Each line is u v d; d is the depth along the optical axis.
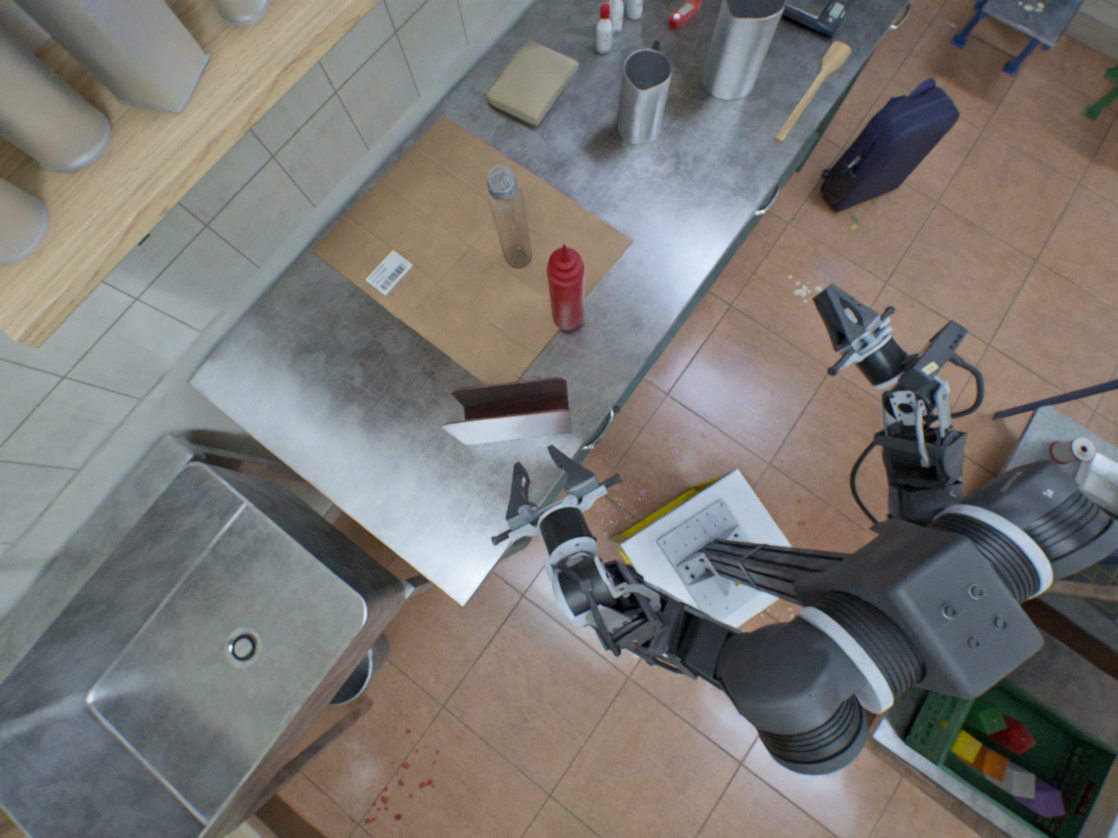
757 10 0.802
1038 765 1.247
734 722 1.480
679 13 0.908
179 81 0.409
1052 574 0.413
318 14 0.437
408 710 1.507
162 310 0.699
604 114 0.880
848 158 1.646
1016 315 1.732
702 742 1.471
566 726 1.488
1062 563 0.406
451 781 1.463
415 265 0.820
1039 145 1.878
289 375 0.789
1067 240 1.790
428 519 0.736
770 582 0.724
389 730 1.496
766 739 0.413
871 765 1.446
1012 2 1.658
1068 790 1.200
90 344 0.641
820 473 1.631
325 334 0.802
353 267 0.821
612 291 0.807
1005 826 1.232
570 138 0.871
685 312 1.546
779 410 1.679
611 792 1.448
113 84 0.400
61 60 0.434
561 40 0.917
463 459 0.754
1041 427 1.468
